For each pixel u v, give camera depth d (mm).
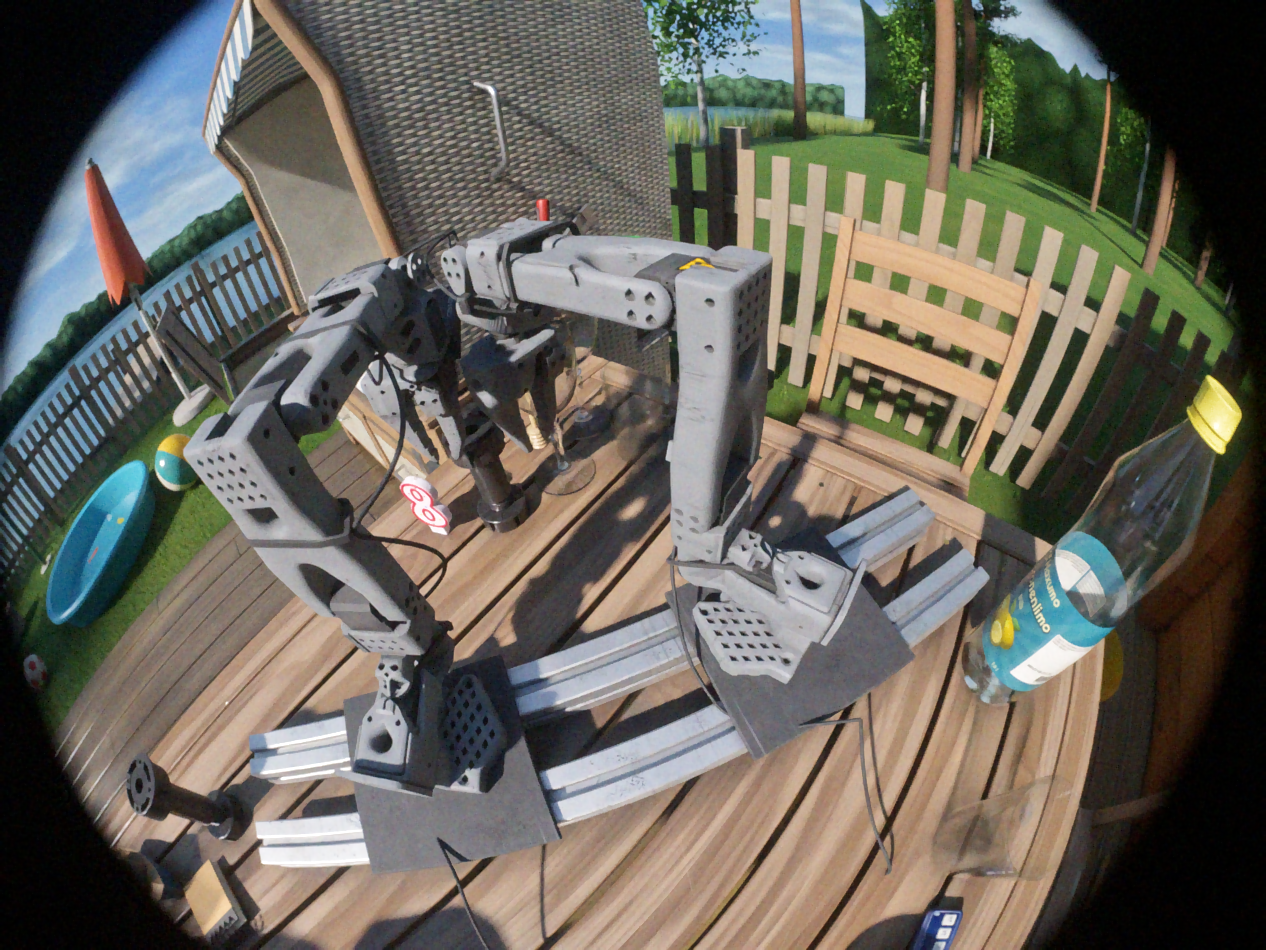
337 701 335
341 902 199
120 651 1034
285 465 147
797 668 292
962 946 129
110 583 1219
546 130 702
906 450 877
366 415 1271
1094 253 653
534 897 223
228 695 327
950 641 322
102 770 614
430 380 296
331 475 1685
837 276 790
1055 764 210
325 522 167
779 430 532
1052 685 261
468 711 275
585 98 721
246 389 165
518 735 277
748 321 181
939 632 331
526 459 537
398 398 199
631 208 986
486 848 218
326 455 1785
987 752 244
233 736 294
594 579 416
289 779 264
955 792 230
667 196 1064
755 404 228
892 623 310
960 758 249
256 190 1007
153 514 1647
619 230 991
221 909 143
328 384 166
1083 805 511
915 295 1165
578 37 618
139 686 942
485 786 246
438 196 619
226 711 313
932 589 321
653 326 187
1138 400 736
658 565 420
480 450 383
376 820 226
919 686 302
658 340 1315
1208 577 504
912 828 221
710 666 302
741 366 208
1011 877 157
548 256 212
